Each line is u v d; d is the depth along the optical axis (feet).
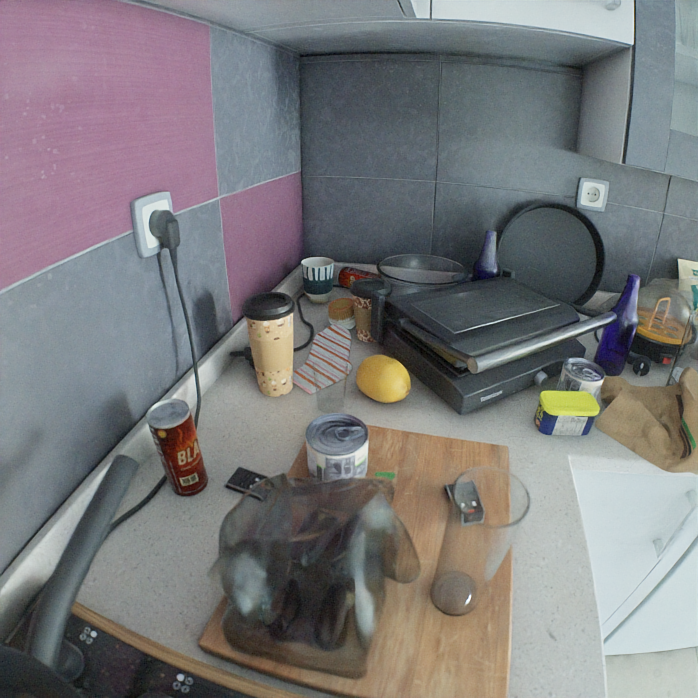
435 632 1.059
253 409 2.150
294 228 3.509
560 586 1.217
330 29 2.166
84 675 0.798
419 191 3.325
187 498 1.603
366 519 1.458
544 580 1.248
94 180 1.349
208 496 1.621
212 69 1.928
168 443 1.453
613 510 1.979
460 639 1.032
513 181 3.090
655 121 1.773
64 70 1.071
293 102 3.061
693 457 1.558
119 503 0.984
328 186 3.489
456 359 1.988
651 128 1.799
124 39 1.289
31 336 1.174
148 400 1.860
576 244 3.108
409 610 1.131
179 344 2.078
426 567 1.269
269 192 2.912
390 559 1.303
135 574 1.261
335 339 2.801
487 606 1.122
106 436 1.583
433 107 2.977
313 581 1.227
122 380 1.667
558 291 3.221
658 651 2.889
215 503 1.590
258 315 1.989
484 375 2.101
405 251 3.598
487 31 1.985
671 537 1.840
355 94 3.067
